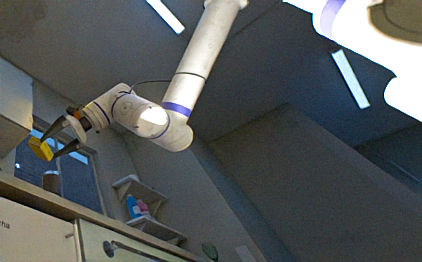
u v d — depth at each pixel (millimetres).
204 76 673
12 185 586
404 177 2688
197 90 673
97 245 662
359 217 1900
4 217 538
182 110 672
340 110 2689
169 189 2231
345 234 1919
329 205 2054
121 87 750
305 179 2245
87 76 2489
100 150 2393
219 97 2620
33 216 591
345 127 2866
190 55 694
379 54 298
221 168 2671
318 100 2603
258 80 2454
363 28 303
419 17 243
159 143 697
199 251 1818
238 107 2708
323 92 2529
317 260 1975
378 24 267
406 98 365
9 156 1512
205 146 2971
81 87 2589
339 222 1970
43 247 552
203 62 671
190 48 704
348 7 315
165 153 2437
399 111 2671
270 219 2319
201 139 3096
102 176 2117
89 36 2190
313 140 2321
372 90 2491
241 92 2564
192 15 2031
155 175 2417
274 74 2399
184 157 2251
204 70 671
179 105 675
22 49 2302
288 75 2402
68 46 2265
